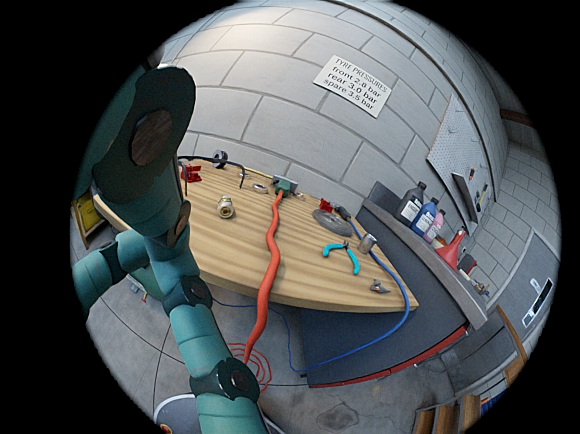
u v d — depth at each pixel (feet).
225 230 0.549
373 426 0.807
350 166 1.767
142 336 0.654
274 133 1.418
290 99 1.189
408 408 1.106
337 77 1.026
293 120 1.358
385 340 0.948
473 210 2.104
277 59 0.774
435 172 1.871
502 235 2.084
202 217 0.528
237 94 1.002
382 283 0.793
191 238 0.407
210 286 2.503
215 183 0.882
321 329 1.917
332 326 1.719
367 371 0.900
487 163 1.662
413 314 0.839
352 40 0.559
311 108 1.292
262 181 1.461
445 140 1.442
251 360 1.695
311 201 1.633
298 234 0.831
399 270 1.146
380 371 0.832
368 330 1.176
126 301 0.745
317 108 1.300
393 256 1.269
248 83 0.940
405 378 2.065
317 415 1.090
